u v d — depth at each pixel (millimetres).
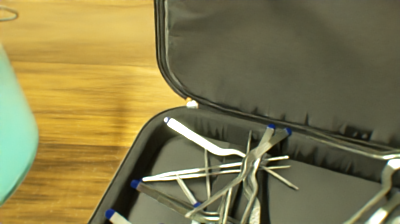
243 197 417
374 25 329
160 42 418
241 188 424
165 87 552
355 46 342
